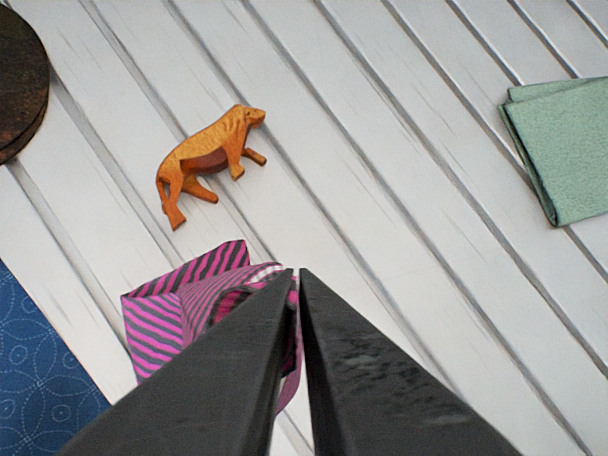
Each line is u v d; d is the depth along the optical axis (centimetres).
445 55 49.1
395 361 7.2
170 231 40.0
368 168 45.8
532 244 45.2
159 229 41.1
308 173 43.3
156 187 40.7
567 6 53.5
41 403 35.2
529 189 46.7
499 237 45.7
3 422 34.5
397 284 42.0
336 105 45.6
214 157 39.7
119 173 41.7
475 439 5.7
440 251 43.6
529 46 51.2
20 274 37.2
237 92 44.9
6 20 41.7
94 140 42.1
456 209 44.9
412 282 42.3
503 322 42.7
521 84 50.0
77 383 35.9
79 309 37.3
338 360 7.2
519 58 50.6
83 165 40.2
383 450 5.5
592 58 52.2
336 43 47.4
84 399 35.7
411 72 47.9
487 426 5.9
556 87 49.2
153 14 44.9
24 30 41.8
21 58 41.0
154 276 38.8
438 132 46.7
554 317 43.7
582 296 44.7
